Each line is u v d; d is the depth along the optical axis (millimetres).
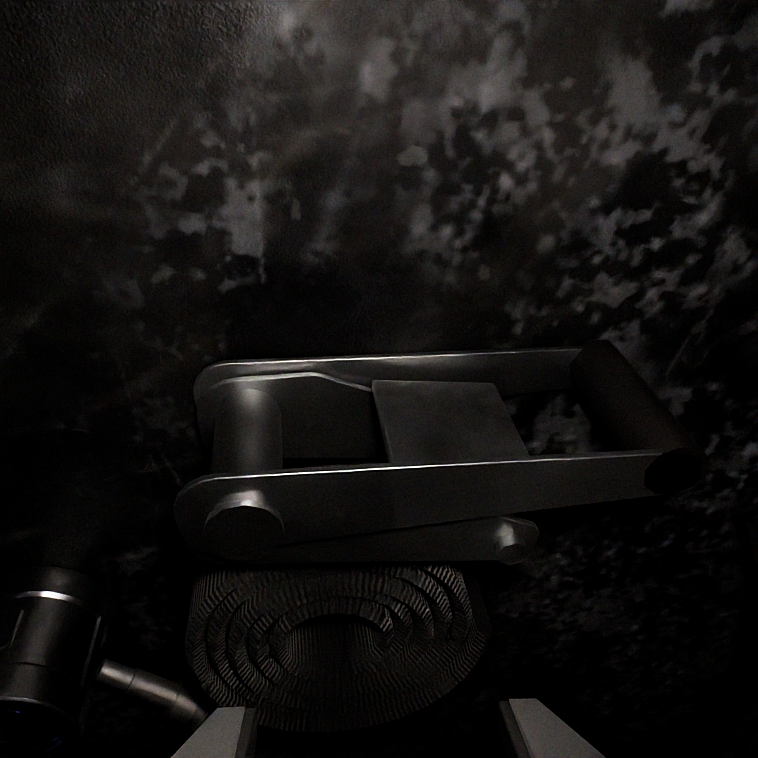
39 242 161
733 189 172
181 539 223
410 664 210
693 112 160
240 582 181
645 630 280
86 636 216
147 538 221
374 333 185
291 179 158
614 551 249
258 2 138
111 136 149
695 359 202
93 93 144
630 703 311
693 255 181
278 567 184
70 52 140
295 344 184
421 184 162
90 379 184
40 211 157
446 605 199
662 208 173
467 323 186
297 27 141
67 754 206
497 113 155
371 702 219
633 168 166
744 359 203
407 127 154
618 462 154
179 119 148
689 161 166
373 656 207
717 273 185
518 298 183
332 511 153
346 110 151
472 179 163
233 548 153
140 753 293
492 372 192
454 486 153
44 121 146
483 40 146
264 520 149
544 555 247
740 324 196
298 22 140
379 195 163
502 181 164
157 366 184
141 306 173
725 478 232
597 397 179
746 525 238
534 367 193
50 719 195
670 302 189
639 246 178
